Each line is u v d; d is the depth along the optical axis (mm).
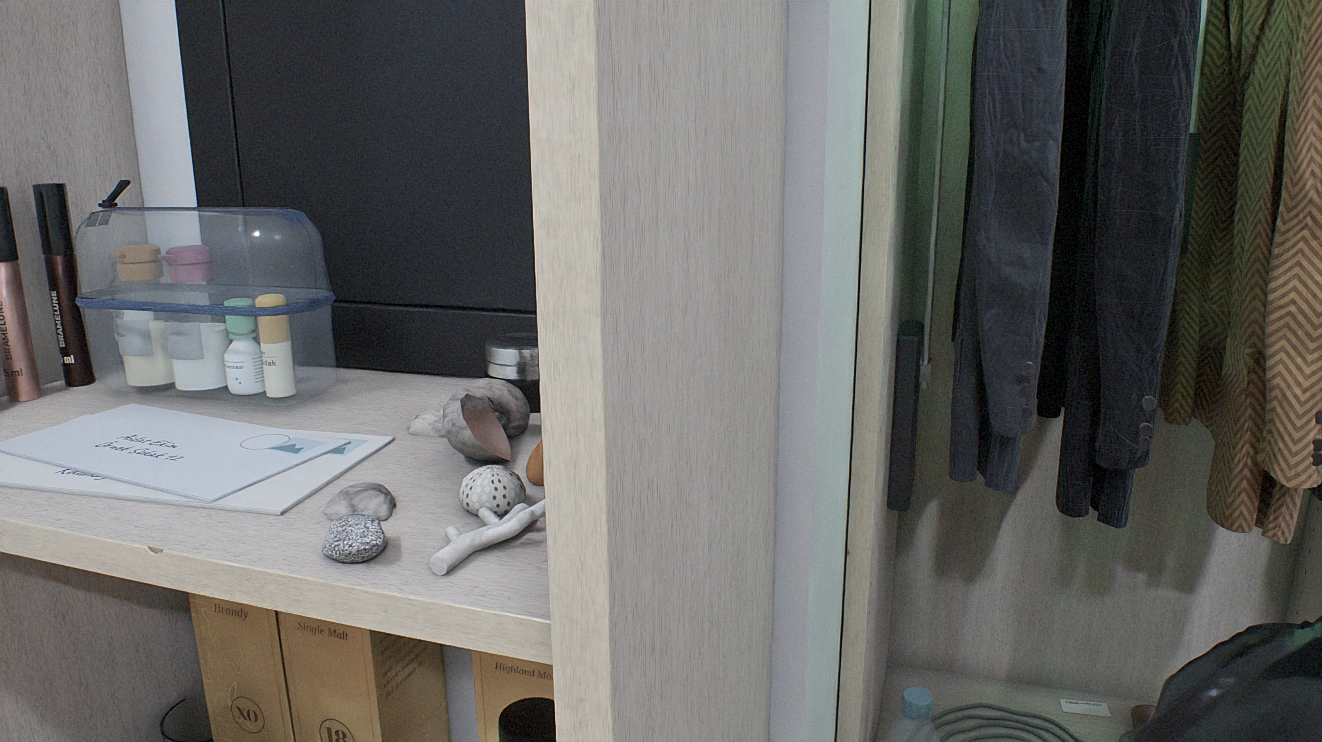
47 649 652
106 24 664
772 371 551
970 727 1300
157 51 672
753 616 549
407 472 465
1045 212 747
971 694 1389
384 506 409
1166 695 440
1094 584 1343
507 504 405
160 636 755
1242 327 780
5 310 580
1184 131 710
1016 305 775
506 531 371
